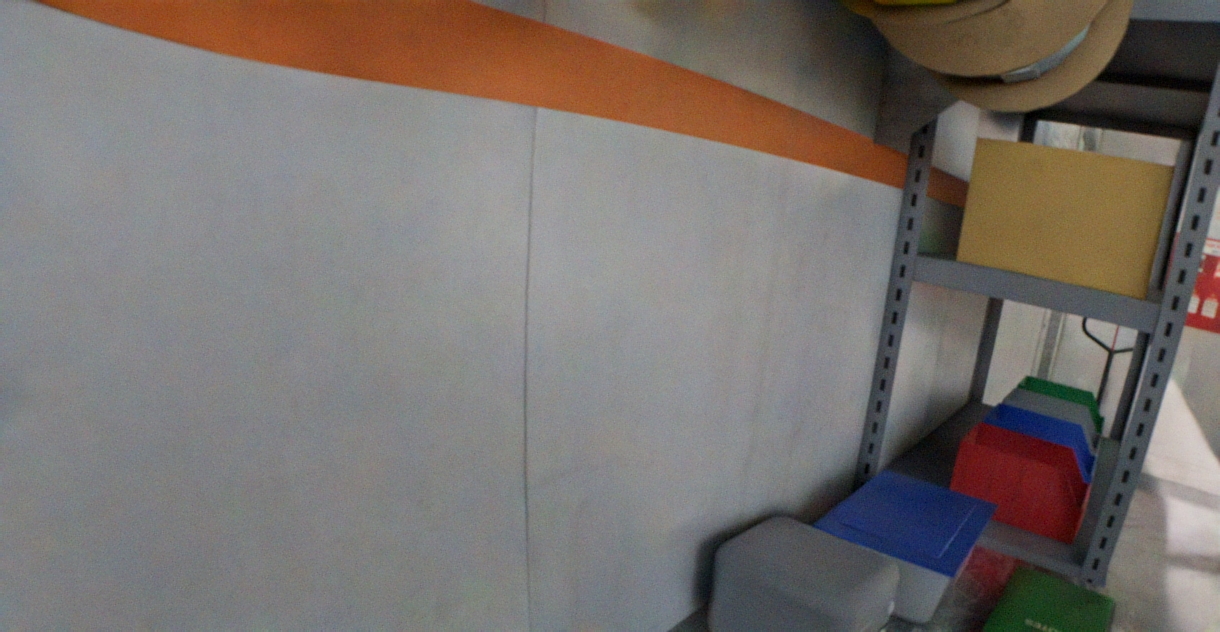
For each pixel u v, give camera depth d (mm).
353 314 340
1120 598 917
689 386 656
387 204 338
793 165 702
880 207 945
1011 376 2605
